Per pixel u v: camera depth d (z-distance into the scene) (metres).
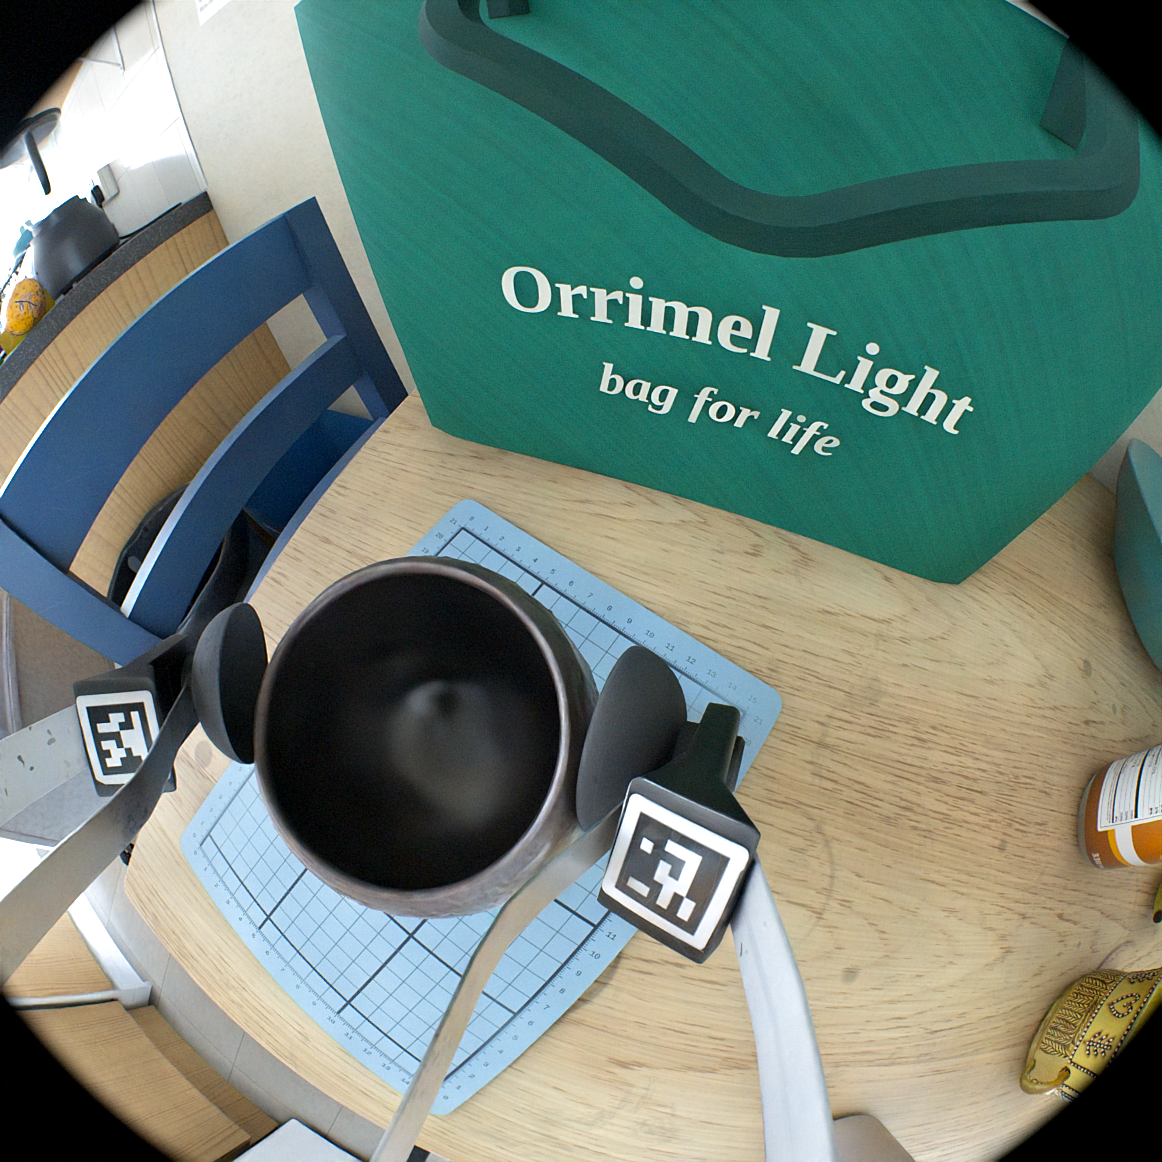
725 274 0.114
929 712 0.161
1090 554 0.196
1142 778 0.080
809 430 0.151
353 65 0.067
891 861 0.131
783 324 0.121
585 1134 0.078
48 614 0.142
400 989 0.112
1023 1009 0.068
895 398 0.123
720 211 0.051
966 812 0.135
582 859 0.053
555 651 0.091
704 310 0.128
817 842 0.140
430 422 0.252
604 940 0.125
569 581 0.195
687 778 0.055
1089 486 0.231
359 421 0.738
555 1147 0.073
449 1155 0.066
